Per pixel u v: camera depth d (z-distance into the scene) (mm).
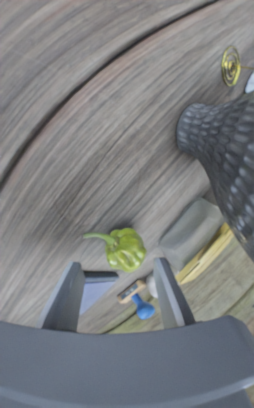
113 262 117
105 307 275
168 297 67
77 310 81
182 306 60
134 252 119
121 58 60
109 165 96
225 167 64
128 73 66
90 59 52
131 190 121
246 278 307
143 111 85
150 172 121
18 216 78
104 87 65
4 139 53
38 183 76
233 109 60
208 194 224
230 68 96
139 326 386
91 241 130
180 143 112
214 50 78
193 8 51
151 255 230
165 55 67
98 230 127
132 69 65
